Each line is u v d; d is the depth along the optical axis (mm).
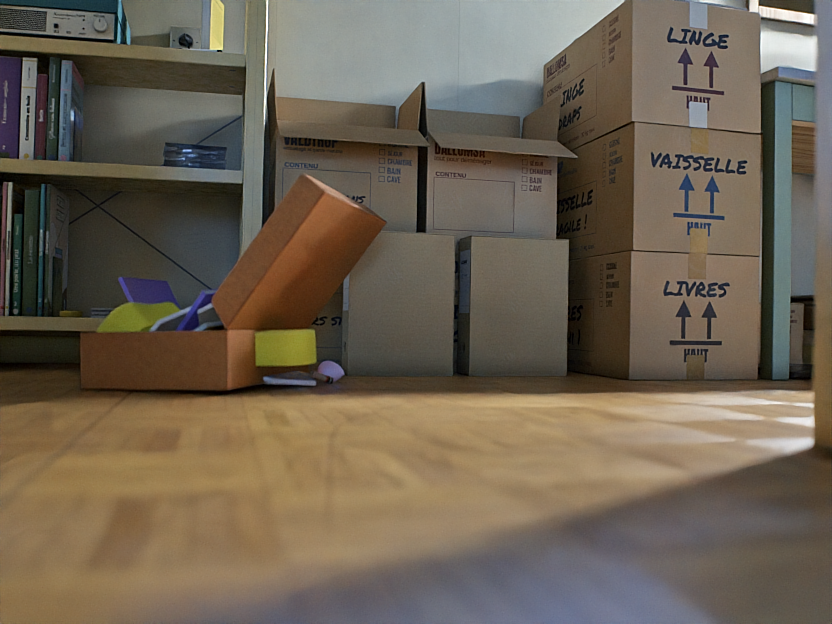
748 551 460
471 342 1898
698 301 1882
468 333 1909
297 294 1498
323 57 2235
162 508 540
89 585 381
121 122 2105
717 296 1894
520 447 836
